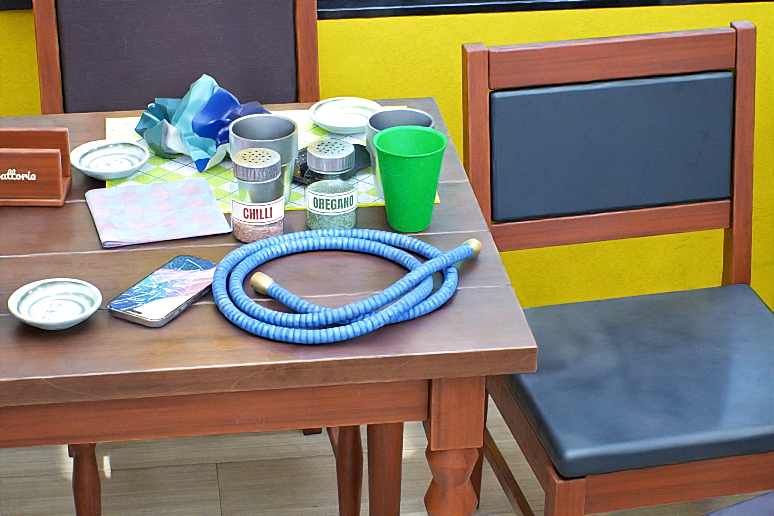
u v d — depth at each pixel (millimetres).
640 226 2918
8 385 1954
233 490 3134
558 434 2579
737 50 2866
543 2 3139
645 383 2695
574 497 2575
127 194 2320
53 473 3176
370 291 2121
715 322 2851
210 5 2924
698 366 2738
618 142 2861
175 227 2248
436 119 2545
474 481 3054
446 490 2147
